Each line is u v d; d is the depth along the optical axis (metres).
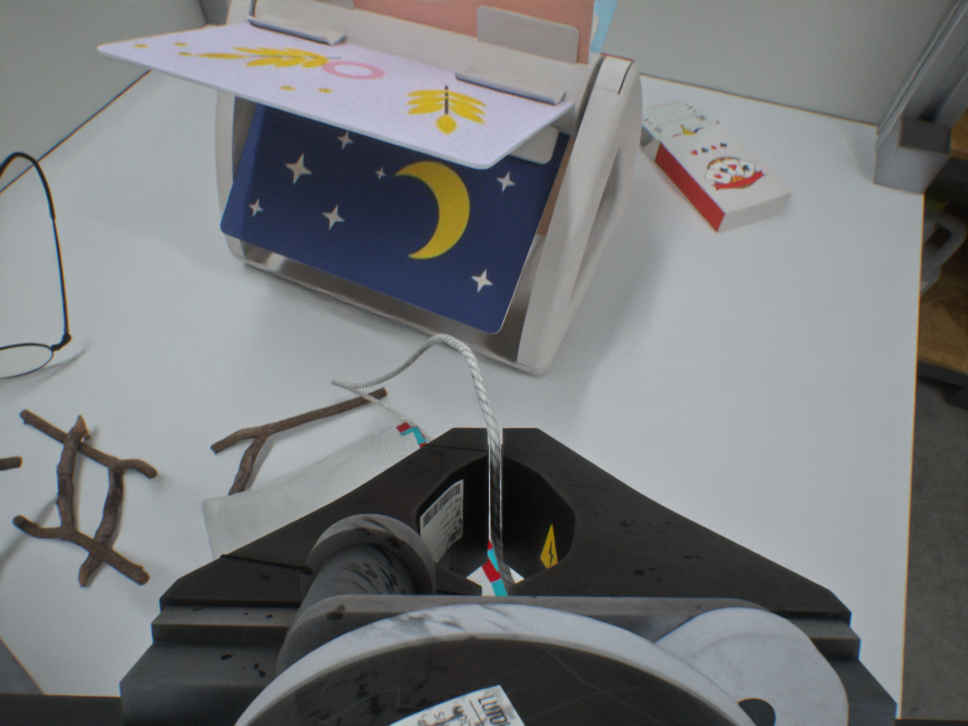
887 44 0.489
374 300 0.429
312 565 0.075
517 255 0.339
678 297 0.436
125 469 0.364
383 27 0.335
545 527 0.123
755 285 0.441
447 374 0.404
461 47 0.323
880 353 0.407
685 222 0.476
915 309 0.427
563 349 0.413
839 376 0.398
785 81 0.540
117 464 0.363
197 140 0.542
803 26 0.503
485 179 0.342
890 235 0.465
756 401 0.389
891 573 0.330
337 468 0.351
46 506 0.358
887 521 0.345
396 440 0.360
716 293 0.437
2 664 0.295
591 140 0.309
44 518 0.354
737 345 0.412
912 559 1.048
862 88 0.520
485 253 0.344
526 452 0.137
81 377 0.407
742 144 0.496
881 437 0.374
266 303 0.439
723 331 0.419
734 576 0.085
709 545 0.094
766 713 0.054
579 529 0.100
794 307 0.429
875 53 0.497
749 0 0.504
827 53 0.511
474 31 0.320
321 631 0.059
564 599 0.060
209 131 0.548
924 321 1.198
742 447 0.371
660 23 0.545
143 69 0.596
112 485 0.357
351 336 0.422
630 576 0.086
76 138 0.546
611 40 0.573
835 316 0.424
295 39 0.334
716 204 0.460
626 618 0.057
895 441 0.372
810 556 0.335
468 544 0.134
